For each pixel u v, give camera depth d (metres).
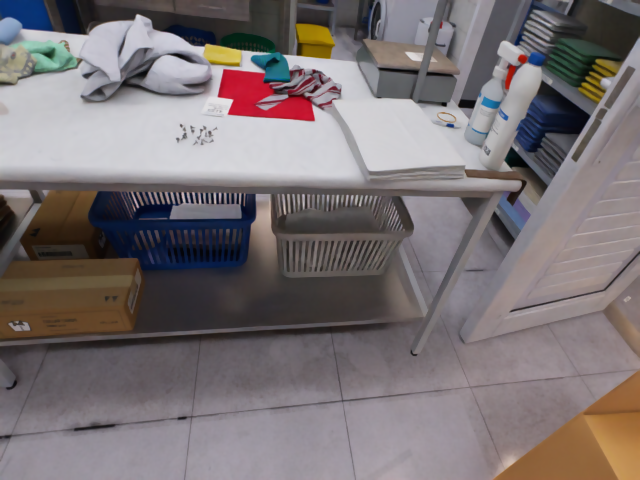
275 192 0.883
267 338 1.505
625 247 1.489
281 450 1.220
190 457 1.169
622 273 1.650
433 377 1.488
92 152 0.782
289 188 0.882
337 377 1.429
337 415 1.327
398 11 3.271
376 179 0.848
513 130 0.892
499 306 1.455
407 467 1.239
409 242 2.051
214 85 1.096
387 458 1.249
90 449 1.146
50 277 1.156
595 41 1.913
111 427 1.197
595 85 1.577
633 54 0.868
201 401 1.294
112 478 1.102
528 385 1.524
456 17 3.236
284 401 1.335
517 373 1.557
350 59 4.084
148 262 1.350
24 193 1.892
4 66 0.961
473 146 1.057
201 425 1.239
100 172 0.746
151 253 1.317
